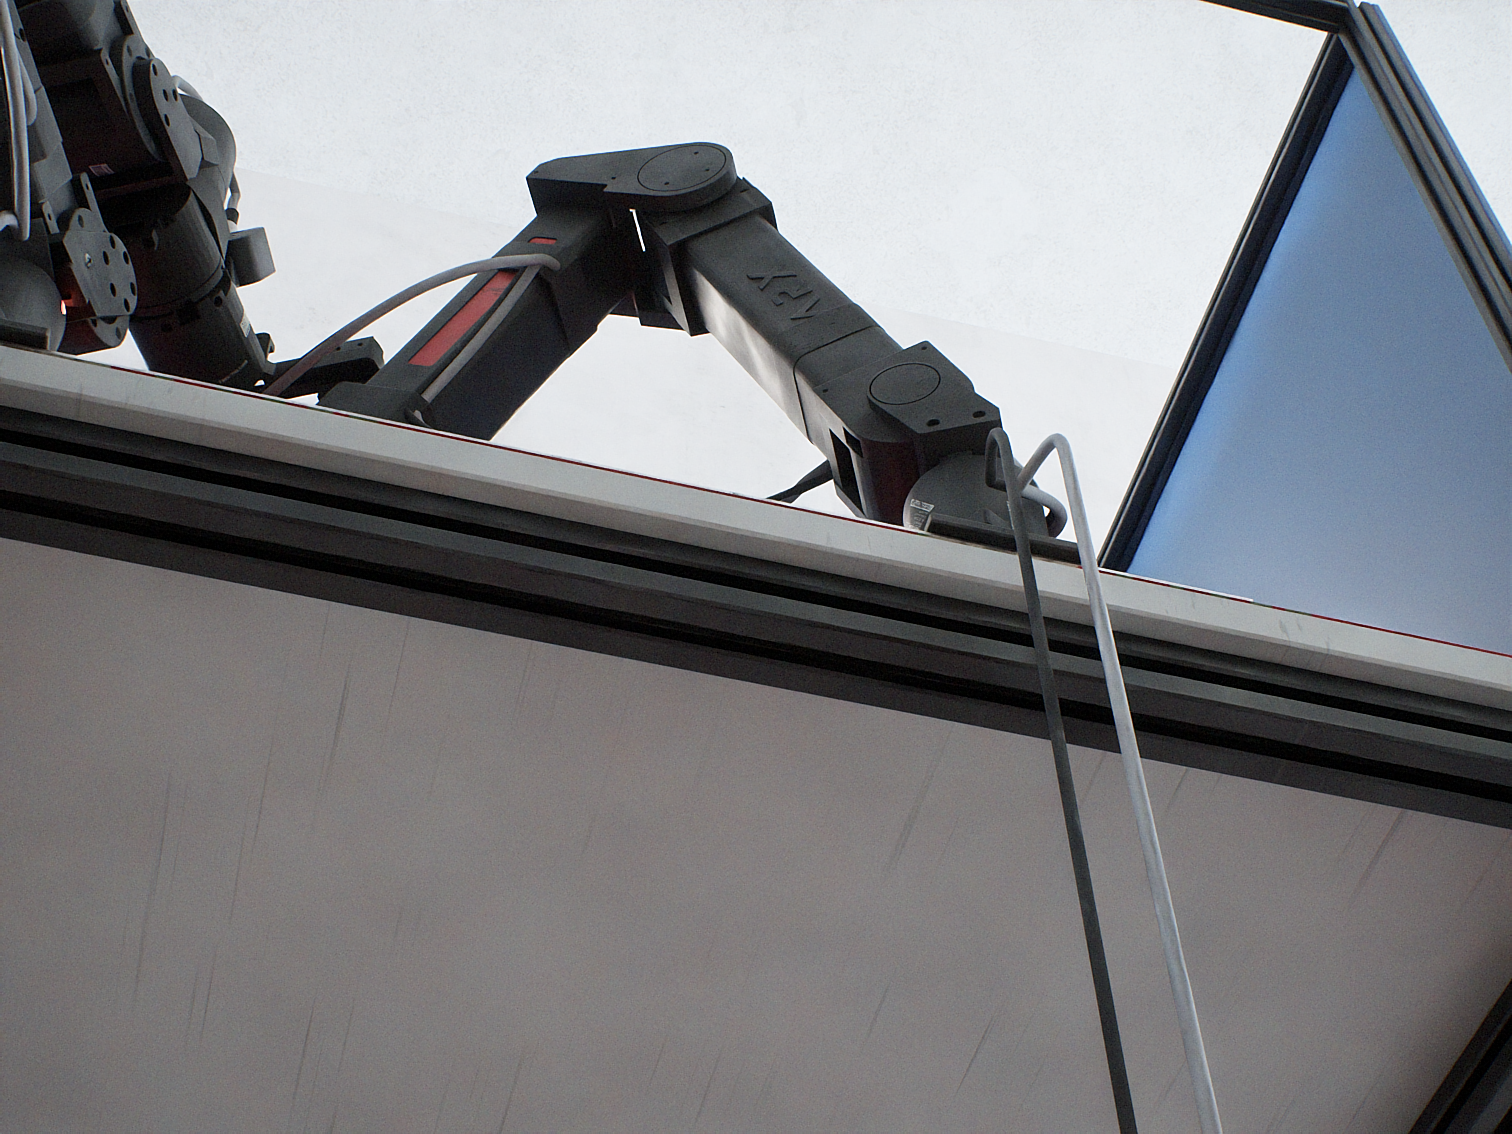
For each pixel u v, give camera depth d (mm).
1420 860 984
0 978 1021
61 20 1024
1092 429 2712
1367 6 1518
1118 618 901
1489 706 931
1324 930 1010
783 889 991
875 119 2666
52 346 917
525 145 2683
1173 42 2611
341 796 956
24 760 942
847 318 1094
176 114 1090
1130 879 990
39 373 838
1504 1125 1051
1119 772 951
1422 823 971
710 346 2645
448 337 1165
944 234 2759
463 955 1015
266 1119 1082
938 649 866
